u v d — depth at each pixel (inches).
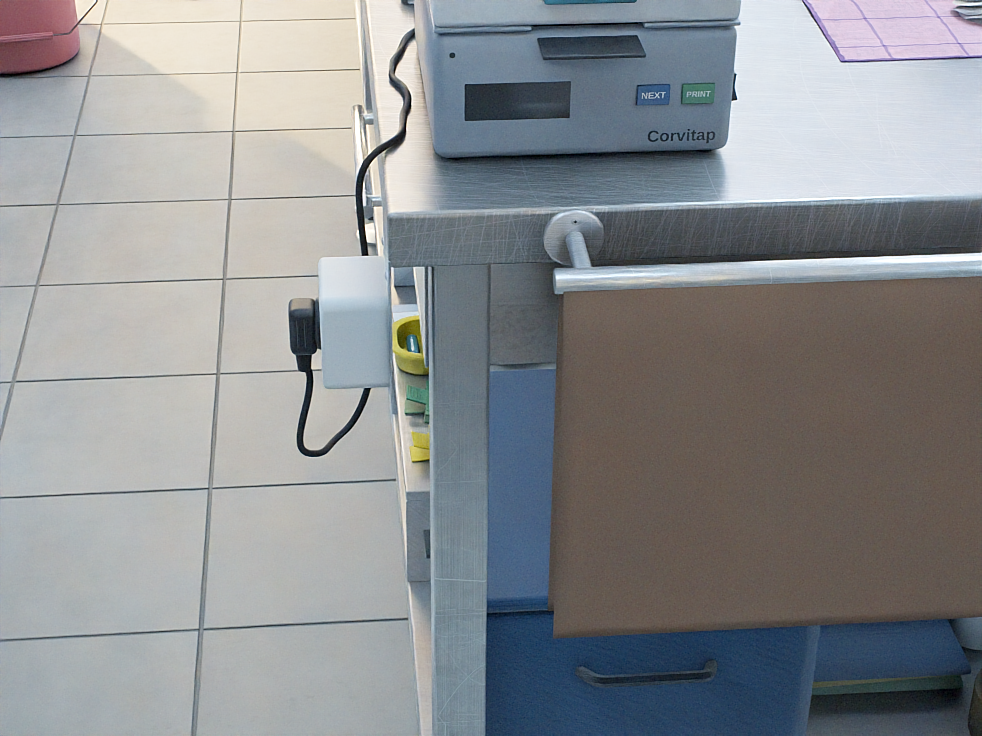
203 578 90.15
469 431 50.15
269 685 83.22
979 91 52.29
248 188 128.45
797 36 55.99
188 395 104.66
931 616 49.68
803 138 49.36
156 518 94.30
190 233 122.34
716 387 45.25
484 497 51.35
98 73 146.55
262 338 110.36
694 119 47.63
